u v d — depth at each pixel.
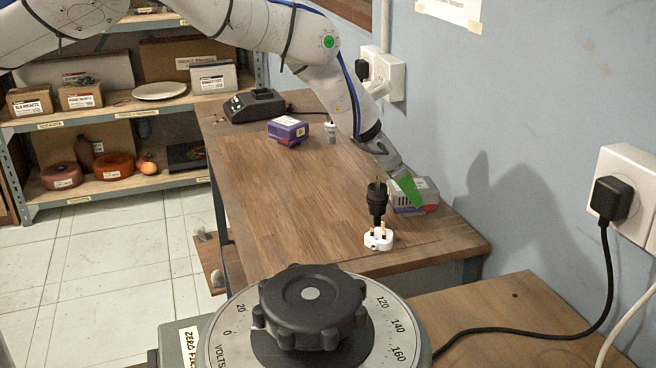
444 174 1.068
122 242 2.436
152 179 2.713
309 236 0.958
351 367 0.452
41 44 0.588
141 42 2.719
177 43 2.722
